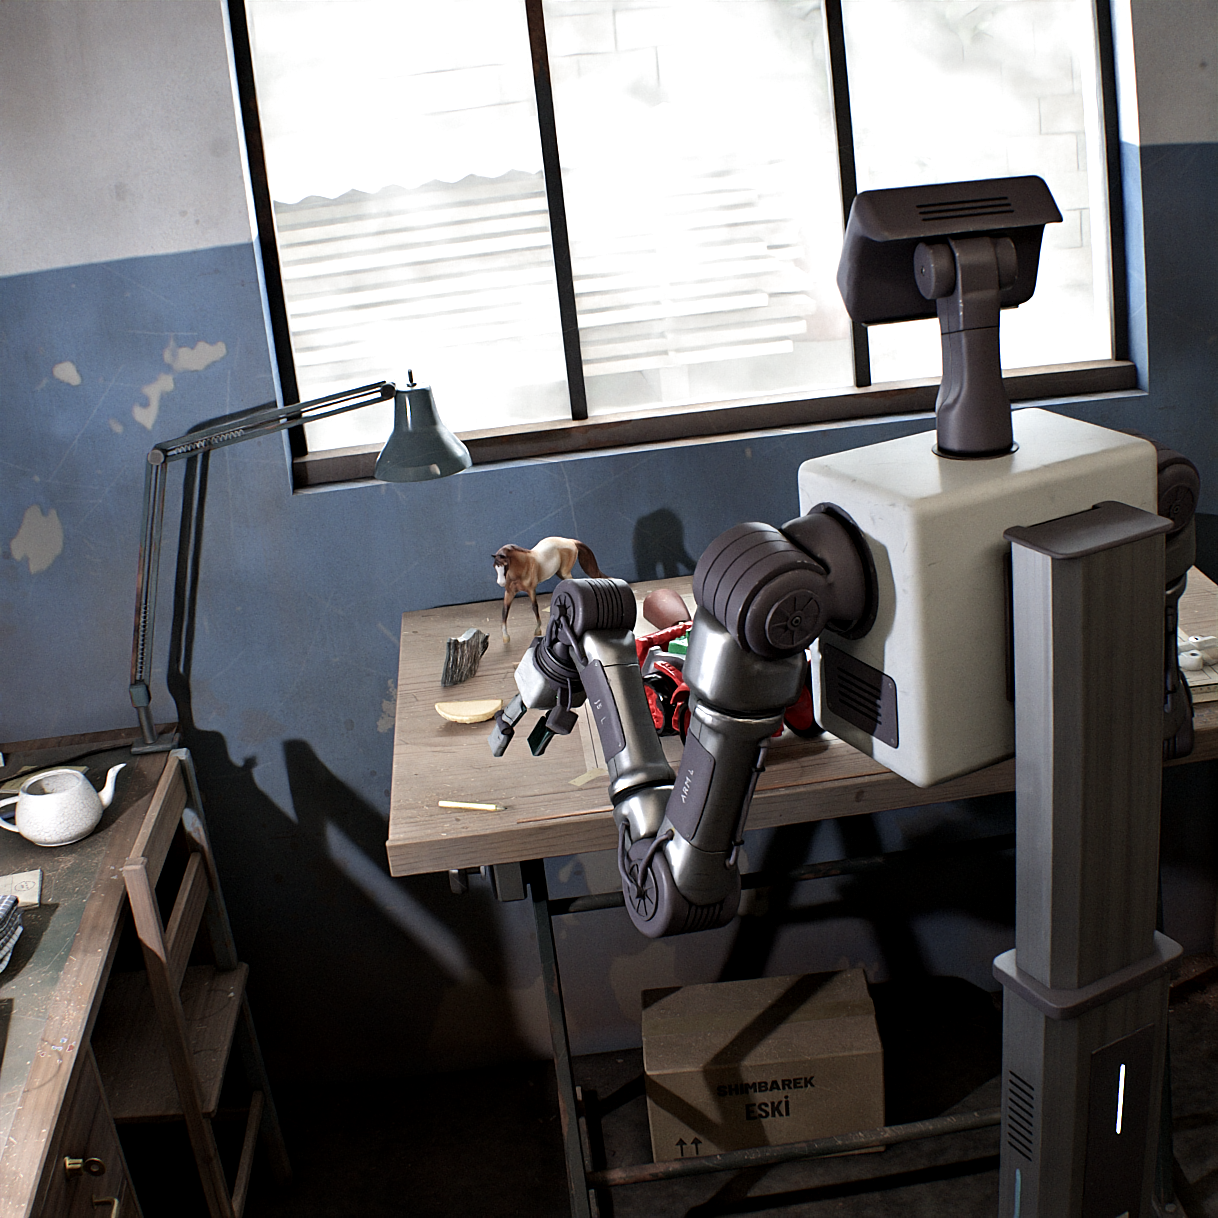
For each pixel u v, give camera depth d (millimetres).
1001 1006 3128
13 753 2760
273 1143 2802
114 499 2719
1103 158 2769
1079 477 1530
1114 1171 1645
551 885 3016
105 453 2693
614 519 2803
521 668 1911
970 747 1558
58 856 2395
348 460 2786
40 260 2580
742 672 1536
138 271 2601
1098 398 2809
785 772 2082
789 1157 2489
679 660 2194
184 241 2592
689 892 1657
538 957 3062
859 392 2822
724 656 1533
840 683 1632
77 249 2580
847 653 1610
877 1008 3163
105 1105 2074
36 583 2754
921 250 1524
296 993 3049
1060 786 1496
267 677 2843
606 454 2771
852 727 1635
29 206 2549
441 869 2000
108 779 2467
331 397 2560
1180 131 2659
